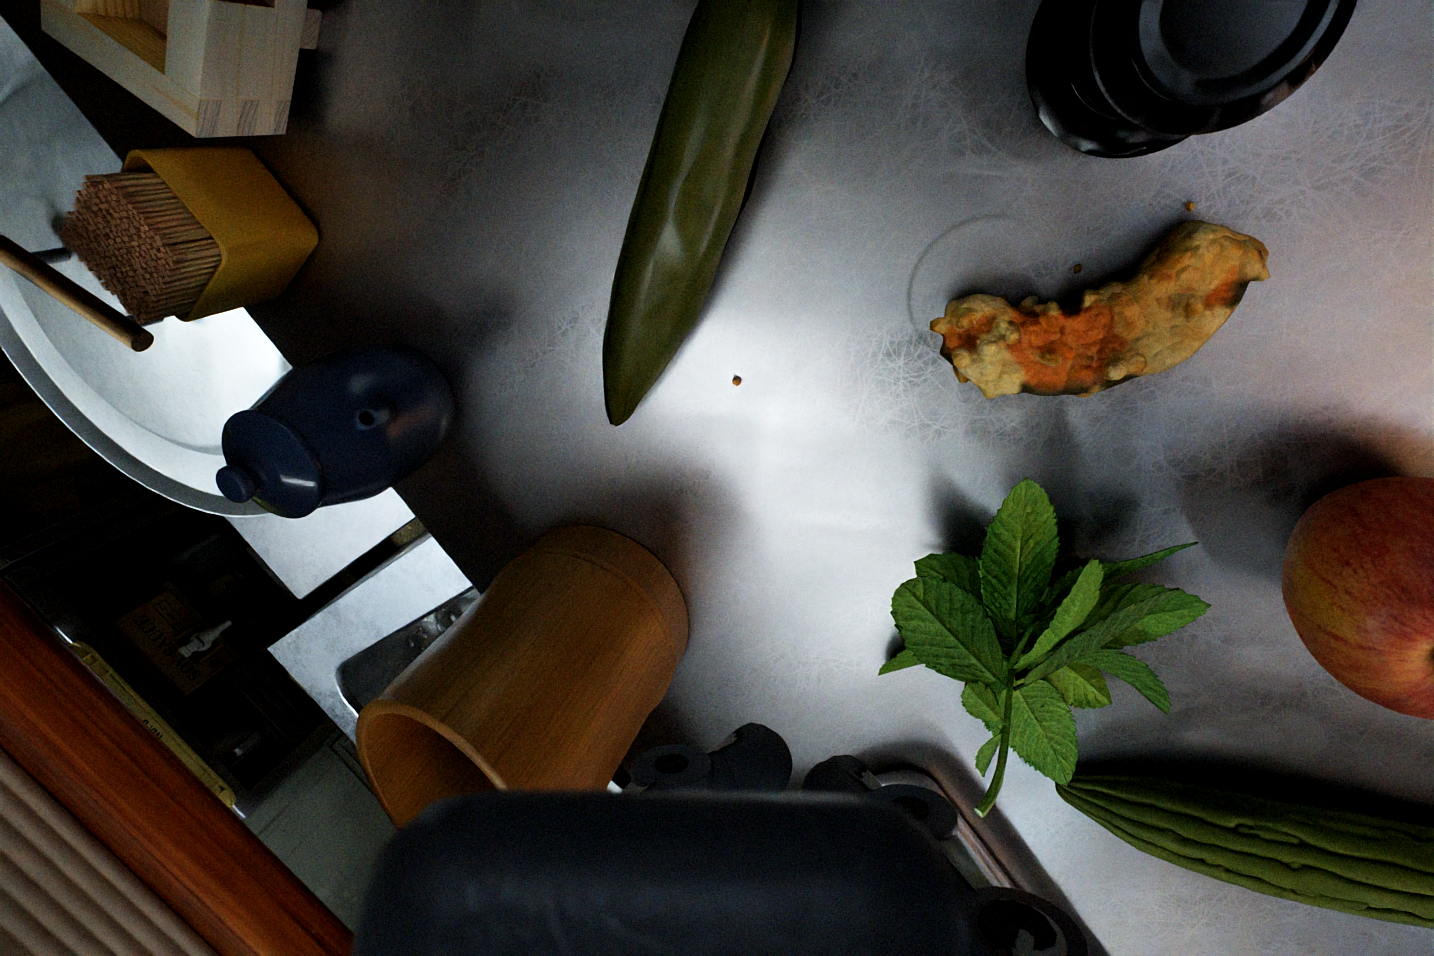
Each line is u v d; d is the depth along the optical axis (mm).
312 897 267
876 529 305
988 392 249
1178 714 298
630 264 253
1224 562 265
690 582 349
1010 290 248
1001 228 241
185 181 286
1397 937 311
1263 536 257
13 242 607
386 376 308
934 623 273
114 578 1905
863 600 322
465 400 344
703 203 235
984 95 226
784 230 263
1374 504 209
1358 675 208
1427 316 215
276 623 1912
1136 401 251
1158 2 130
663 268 249
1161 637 286
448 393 340
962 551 297
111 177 268
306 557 920
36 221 637
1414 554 194
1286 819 277
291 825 1619
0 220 663
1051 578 289
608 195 278
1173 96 135
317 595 1792
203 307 307
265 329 365
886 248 255
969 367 247
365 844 1719
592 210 283
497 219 298
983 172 235
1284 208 215
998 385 246
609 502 344
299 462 275
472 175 293
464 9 265
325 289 342
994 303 239
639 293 256
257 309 361
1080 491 271
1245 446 246
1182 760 307
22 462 1492
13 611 235
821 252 262
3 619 232
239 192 302
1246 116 138
